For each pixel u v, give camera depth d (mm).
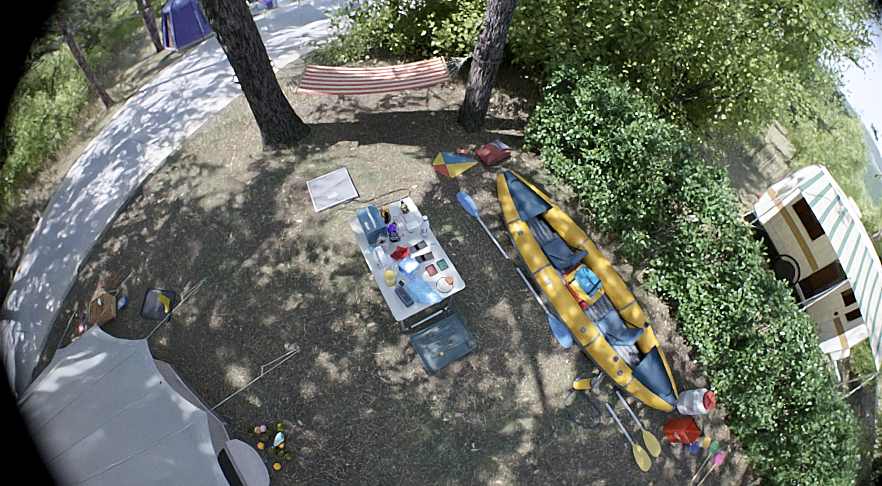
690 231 2305
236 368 1986
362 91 3008
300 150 3462
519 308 2850
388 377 2293
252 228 2745
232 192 2927
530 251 2937
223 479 1109
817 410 1118
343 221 3007
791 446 1446
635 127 2587
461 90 4840
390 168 3523
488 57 3157
